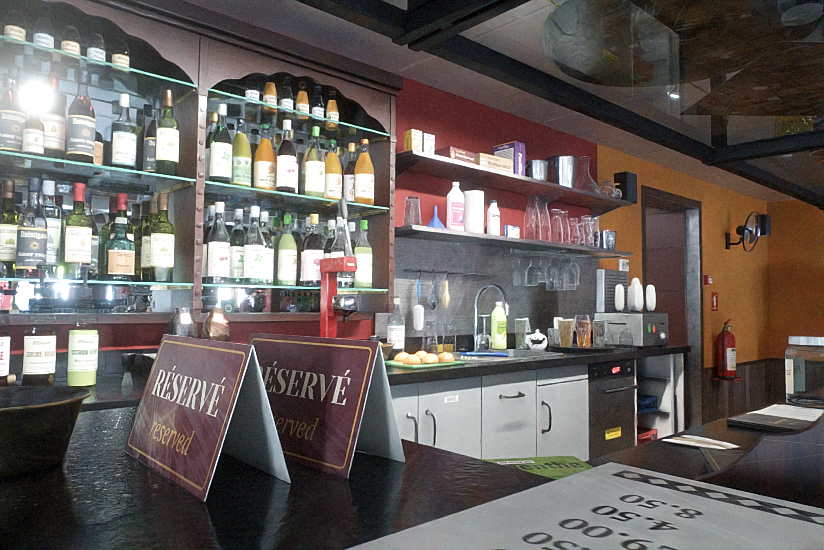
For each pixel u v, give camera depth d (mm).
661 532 190
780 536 188
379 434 334
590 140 4177
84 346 1720
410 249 2995
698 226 5372
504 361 2593
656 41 777
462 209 2997
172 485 283
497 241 3142
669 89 3167
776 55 816
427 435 2222
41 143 1785
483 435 2430
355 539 220
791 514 208
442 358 2438
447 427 2293
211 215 2240
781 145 1174
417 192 3072
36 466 301
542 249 3575
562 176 3598
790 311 6388
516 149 3264
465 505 258
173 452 299
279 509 252
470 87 3175
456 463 326
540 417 2690
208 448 273
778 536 188
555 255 3568
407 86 3048
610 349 3169
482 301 3348
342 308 2249
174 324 1855
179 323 1855
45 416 299
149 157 2084
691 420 5351
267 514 245
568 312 3912
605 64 853
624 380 3219
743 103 1010
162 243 2000
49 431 303
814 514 208
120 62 1995
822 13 703
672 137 1130
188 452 286
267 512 248
